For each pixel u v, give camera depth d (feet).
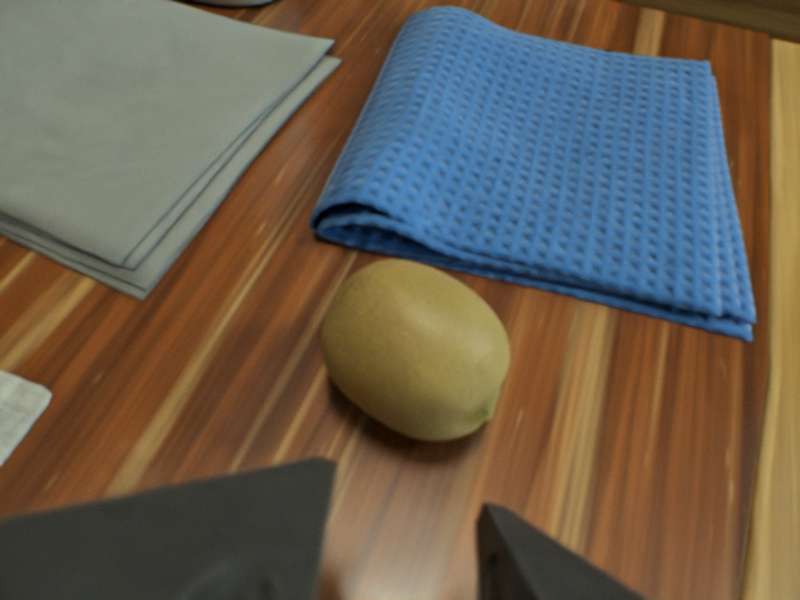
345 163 0.698
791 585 0.486
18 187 0.699
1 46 0.806
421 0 1.017
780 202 0.752
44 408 0.558
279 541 0.217
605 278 0.639
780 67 0.934
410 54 0.833
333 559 0.489
